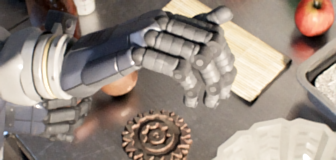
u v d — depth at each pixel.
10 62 0.660
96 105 1.214
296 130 1.090
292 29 1.302
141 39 0.621
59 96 0.672
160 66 0.608
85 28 1.311
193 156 1.155
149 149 1.070
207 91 0.632
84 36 0.673
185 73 0.606
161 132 1.085
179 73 0.606
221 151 1.058
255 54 1.257
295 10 1.273
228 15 0.663
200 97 1.220
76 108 1.046
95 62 0.634
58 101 1.021
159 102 1.215
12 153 1.343
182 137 1.079
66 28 0.772
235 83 1.223
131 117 1.199
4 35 0.708
